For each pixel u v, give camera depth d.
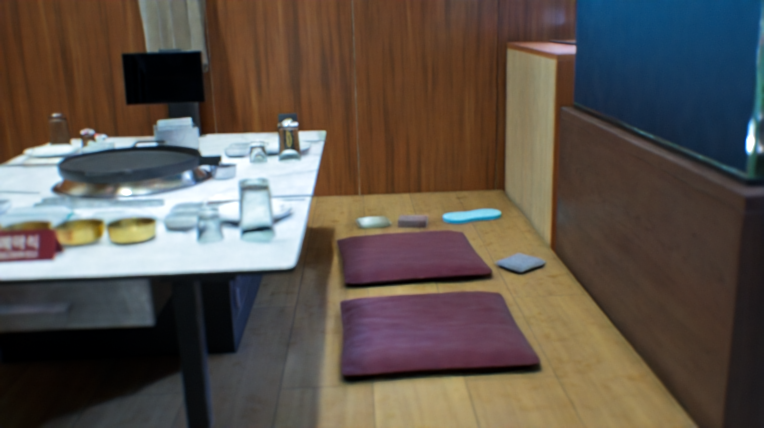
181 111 2.469
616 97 1.807
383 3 2.938
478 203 2.945
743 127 1.216
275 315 1.920
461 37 2.983
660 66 1.538
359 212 2.867
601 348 1.682
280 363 1.657
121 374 1.629
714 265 1.281
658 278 1.527
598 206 1.895
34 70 2.955
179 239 1.374
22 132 3.016
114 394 1.544
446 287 2.075
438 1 2.944
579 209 2.062
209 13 2.923
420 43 2.984
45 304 1.223
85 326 1.235
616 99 1.807
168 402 1.505
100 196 1.701
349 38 2.968
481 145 3.101
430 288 2.072
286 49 2.970
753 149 1.197
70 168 1.787
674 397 1.469
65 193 1.742
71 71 2.961
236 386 1.561
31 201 1.693
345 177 3.114
